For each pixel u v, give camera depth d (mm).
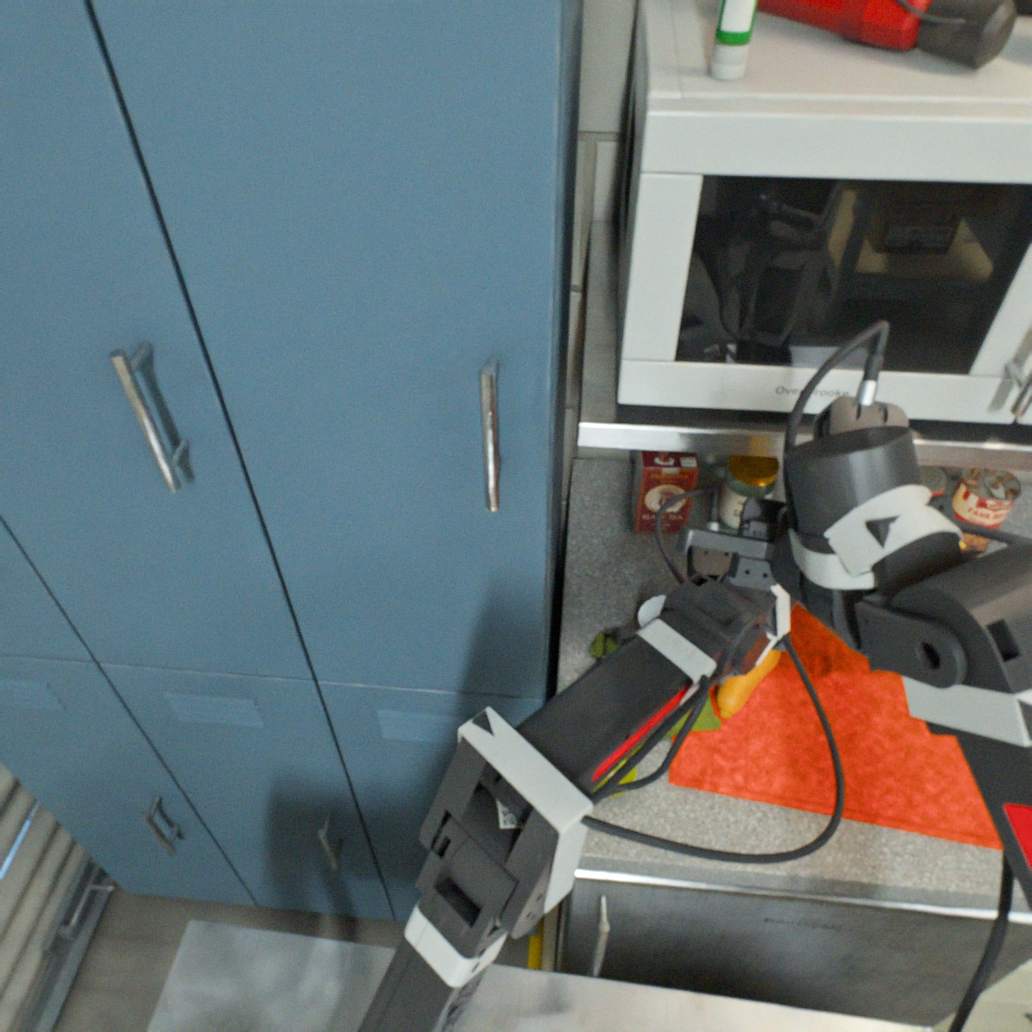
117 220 572
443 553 793
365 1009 749
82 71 501
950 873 836
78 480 771
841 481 396
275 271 588
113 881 1707
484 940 507
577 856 500
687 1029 734
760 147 566
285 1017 745
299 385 661
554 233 548
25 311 636
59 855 1566
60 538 838
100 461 750
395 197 539
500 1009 747
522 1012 745
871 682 991
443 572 814
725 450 746
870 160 565
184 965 777
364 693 996
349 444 702
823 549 412
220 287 603
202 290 606
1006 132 543
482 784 561
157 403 691
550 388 641
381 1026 560
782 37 660
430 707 1004
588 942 1053
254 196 549
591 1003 749
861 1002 1114
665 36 666
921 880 832
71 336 649
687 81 592
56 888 1575
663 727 512
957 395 695
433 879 521
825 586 418
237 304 612
